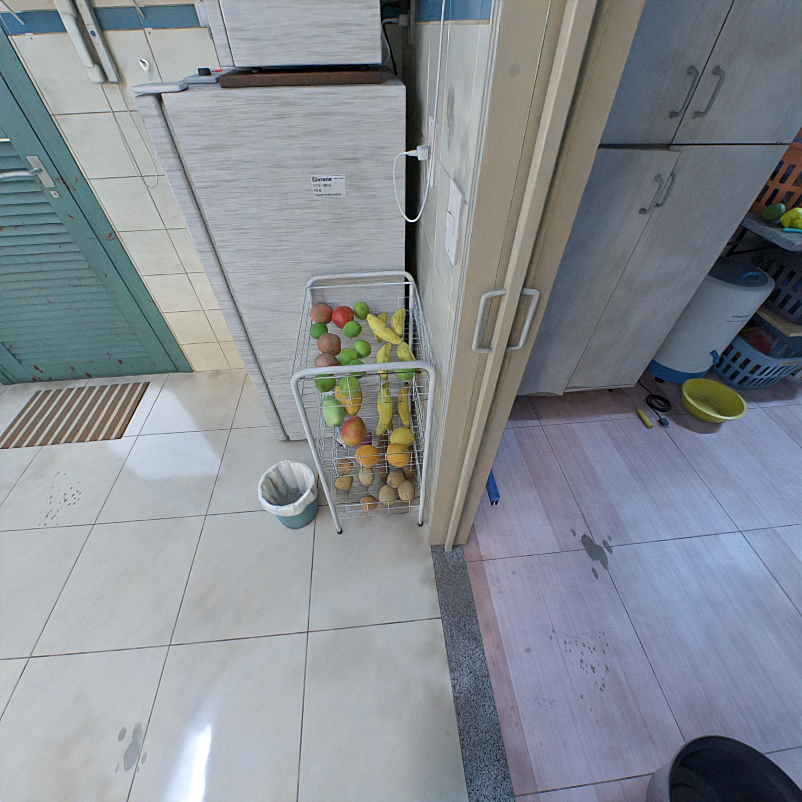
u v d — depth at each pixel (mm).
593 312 1415
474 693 1066
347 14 729
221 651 1140
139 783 933
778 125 1019
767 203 1448
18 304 1666
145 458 1649
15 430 1759
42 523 1433
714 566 1307
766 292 1524
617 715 1026
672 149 1044
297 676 1096
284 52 761
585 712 1032
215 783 935
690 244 1274
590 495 1511
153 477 1580
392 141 862
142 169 1326
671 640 1151
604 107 407
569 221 501
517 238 500
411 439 1161
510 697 1058
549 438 1717
